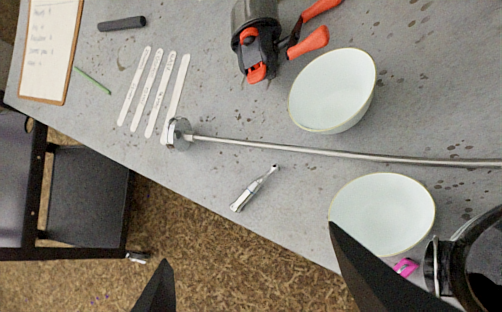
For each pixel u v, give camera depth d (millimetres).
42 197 2409
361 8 412
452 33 367
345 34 419
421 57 376
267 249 1352
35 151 1219
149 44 621
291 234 445
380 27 399
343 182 410
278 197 458
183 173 560
